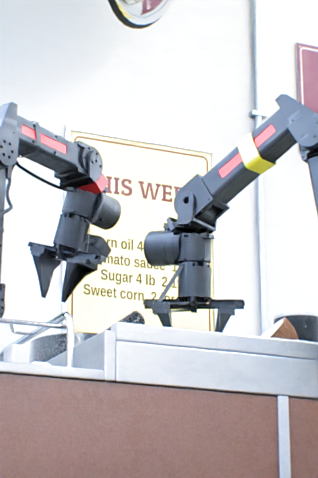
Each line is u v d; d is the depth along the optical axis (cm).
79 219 243.7
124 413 192.9
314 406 206.8
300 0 465.8
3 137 225.0
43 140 236.5
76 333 235.4
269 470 200.5
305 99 453.8
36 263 244.6
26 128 233.2
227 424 199.6
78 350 203.4
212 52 444.0
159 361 197.1
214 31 446.6
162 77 433.0
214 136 435.4
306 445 204.4
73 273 242.0
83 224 243.2
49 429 187.4
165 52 436.1
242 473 198.4
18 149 234.7
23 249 396.1
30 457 185.2
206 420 198.3
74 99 417.0
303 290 434.2
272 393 203.8
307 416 205.8
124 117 422.9
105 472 189.3
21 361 213.5
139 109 426.1
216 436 198.2
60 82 416.5
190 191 228.2
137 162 419.7
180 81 435.5
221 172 226.1
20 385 187.4
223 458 197.8
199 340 200.9
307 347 208.6
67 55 420.1
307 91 455.1
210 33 445.7
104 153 415.6
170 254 228.0
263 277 426.2
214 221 230.8
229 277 423.6
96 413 191.1
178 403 197.0
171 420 195.8
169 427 195.4
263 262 427.6
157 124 427.4
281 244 435.3
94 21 427.7
